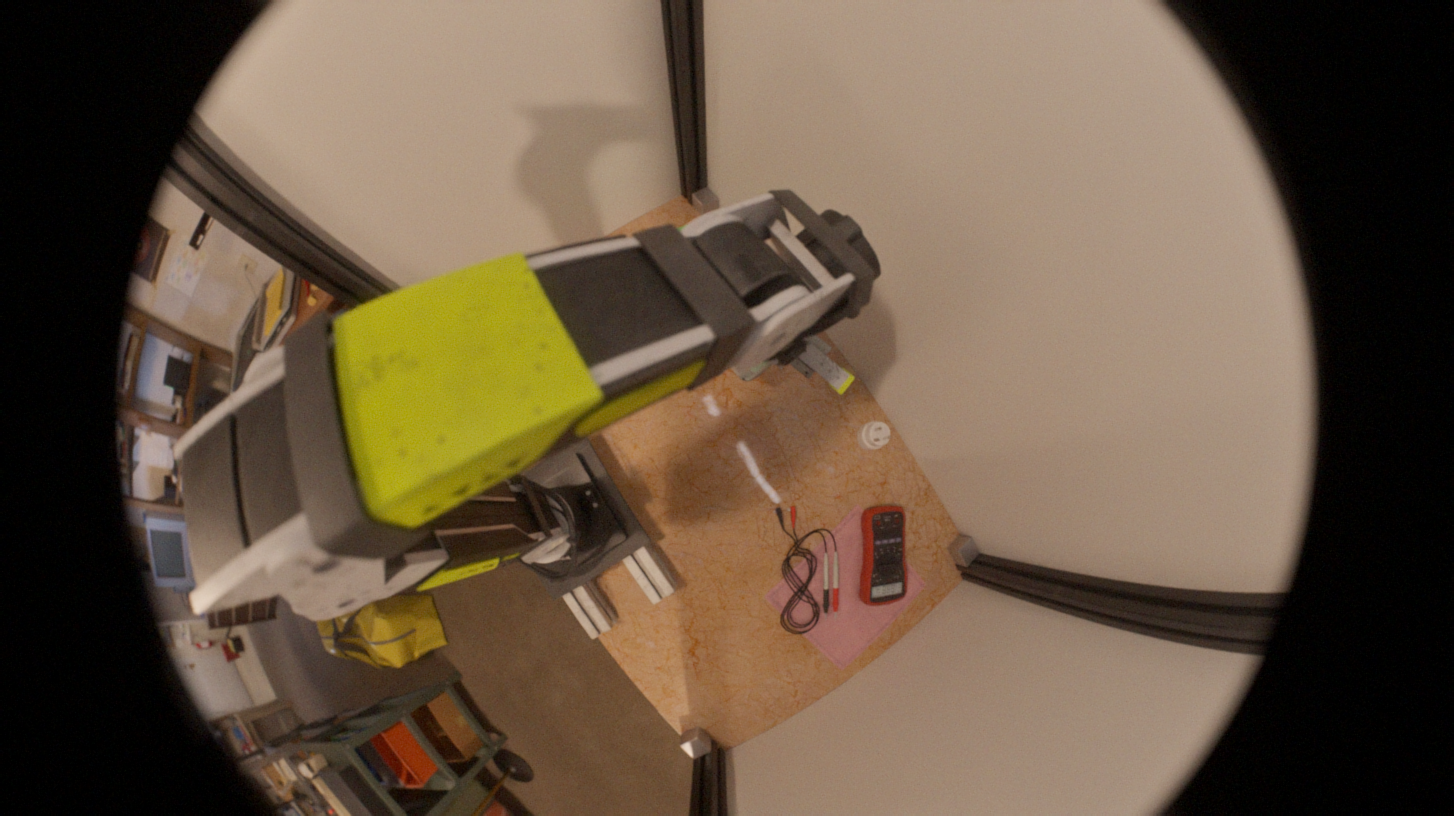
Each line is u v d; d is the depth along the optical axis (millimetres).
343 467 54
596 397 98
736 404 547
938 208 243
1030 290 204
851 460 530
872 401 549
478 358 87
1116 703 95
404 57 138
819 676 457
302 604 51
